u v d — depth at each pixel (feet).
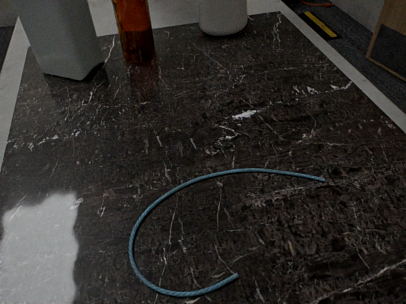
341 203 1.253
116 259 1.117
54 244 1.162
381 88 5.844
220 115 1.633
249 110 1.655
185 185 1.321
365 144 1.469
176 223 1.209
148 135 1.543
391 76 6.096
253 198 1.279
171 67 1.952
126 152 1.469
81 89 1.816
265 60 1.982
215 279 1.061
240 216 1.223
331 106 1.662
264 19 2.371
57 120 1.636
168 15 2.462
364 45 6.913
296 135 1.520
